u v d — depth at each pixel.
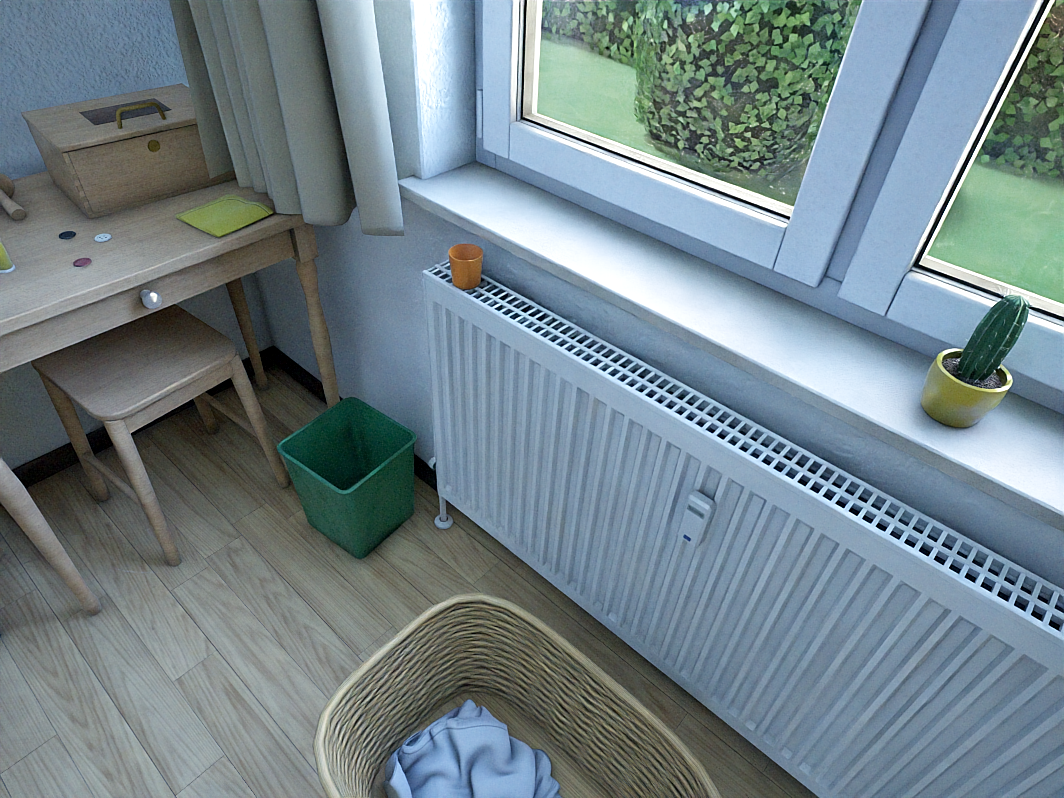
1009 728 0.823
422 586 1.577
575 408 1.084
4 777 1.248
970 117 0.724
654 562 1.137
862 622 0.889
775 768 1.318
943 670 0.839
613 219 1.139
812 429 0.915
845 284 0.901
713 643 1.141
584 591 1.356
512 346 1.116
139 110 1.327
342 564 1.611
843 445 0.895
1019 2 0.656
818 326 0.937
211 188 1.401
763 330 0.924
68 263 1.168
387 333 1.587
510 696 1.365
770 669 1.065
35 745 1.290
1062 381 0.785
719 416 0.946
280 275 1.834
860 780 1.059
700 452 0.940
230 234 1.267
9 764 1.264
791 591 0.955
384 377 1.707
